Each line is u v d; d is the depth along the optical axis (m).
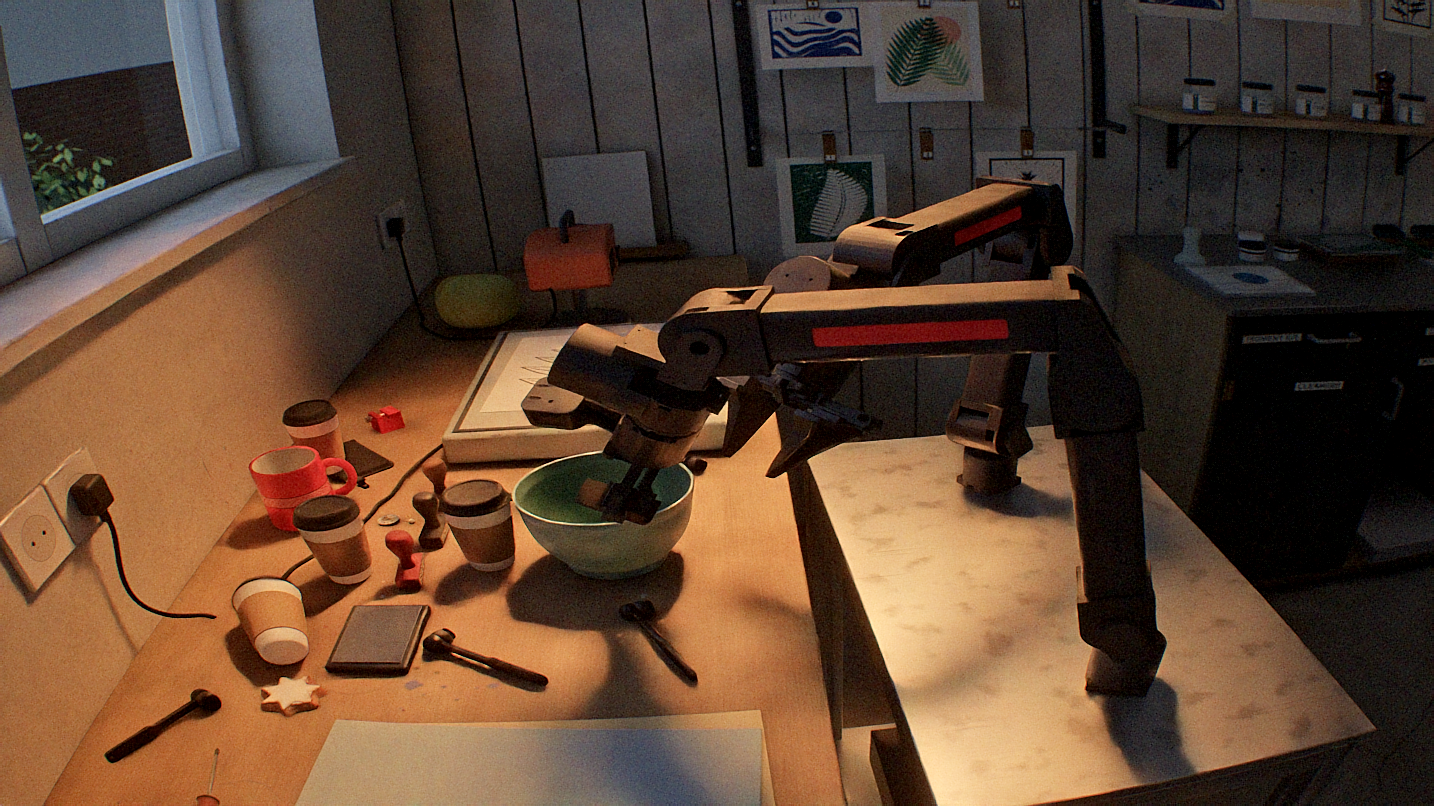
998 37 1.884
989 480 1.150
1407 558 2.063
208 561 1.020
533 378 1.357
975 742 0.760
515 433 1.197
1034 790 0.696
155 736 0.729
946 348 0.659
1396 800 1.366
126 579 0.841
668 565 0.982
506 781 0.686
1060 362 0.628
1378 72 1.747
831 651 1.477
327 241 1.514
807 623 0.874
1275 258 1.908
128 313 0.932
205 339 1.102
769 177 2.055
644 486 0.808
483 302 1.655
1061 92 1.948
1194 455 1.854
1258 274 1.766
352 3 1.604
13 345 0.698
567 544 0.904
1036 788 0.698
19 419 0.736
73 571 0.784
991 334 0.647
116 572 0.856
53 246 0.992
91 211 1.071
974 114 1.979
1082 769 0.712
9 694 0.647
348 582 0.966
